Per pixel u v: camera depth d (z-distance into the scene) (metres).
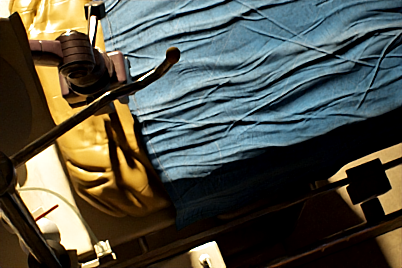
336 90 1.553
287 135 1.530
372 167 1.626
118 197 1.503
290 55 1.559
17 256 1.539
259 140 1.523
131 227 1.563
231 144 1.518
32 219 0.666
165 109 1.524
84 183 1.504
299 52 1.561
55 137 0.522
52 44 1.290
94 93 1.376
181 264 1.472
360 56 1.568
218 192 1.528
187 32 1.554
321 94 1.550
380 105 1.552
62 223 1.556
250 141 1.521
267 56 1.555
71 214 1.560
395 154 2.457
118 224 1.563
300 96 1.547
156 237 1.777
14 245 1.543
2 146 0.760
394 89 1.558
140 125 1.515
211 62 1.547
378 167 1.627
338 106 1.544
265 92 1.543
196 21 1.560
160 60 1.541
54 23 1.550
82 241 1.552
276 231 1.849
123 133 1.517
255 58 1.554
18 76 0.690
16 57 0.665
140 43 1.545
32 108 0.755
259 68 1.551
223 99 1.535
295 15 1.576
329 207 2.414
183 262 1.473
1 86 0.675
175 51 0.535
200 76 1.541
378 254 2.398
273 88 1.546
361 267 2.387
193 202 1.521
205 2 1.569
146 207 1.519
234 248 1.836
